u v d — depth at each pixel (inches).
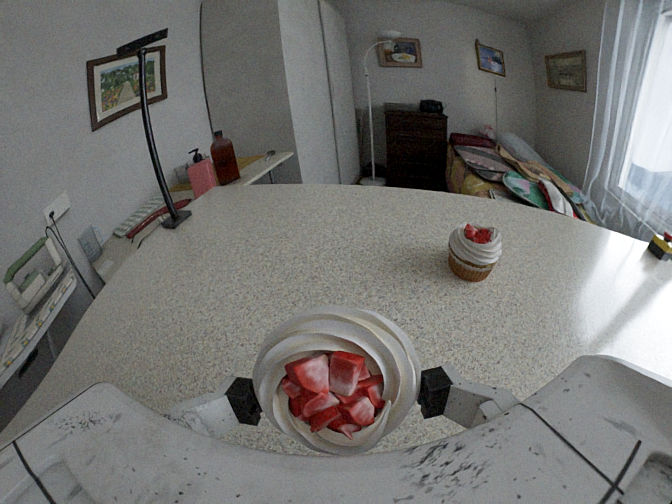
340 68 63.90
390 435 4.46
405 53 68.16
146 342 7.13
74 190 15.41
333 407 2.48
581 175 35.23
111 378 4.80
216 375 6.33
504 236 10.75
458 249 8.38
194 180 26.03
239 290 9.80
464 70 63.69
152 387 5.31
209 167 26.83
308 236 12.71
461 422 2.13
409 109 74.52
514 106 62.89
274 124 42.56
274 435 4.67
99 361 5.26
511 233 10.88
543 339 5.29
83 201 18.04
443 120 69.32
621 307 3.30
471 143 60.67
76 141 12.92
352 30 66.90
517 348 5.55
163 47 21.53
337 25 54.68
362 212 14.22
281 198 17.27
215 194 20.49
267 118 42.05
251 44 31.39
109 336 6.87
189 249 13.02
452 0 37.39
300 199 16.70
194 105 39.37
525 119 63.64
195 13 23.06
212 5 22.80
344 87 70.34
